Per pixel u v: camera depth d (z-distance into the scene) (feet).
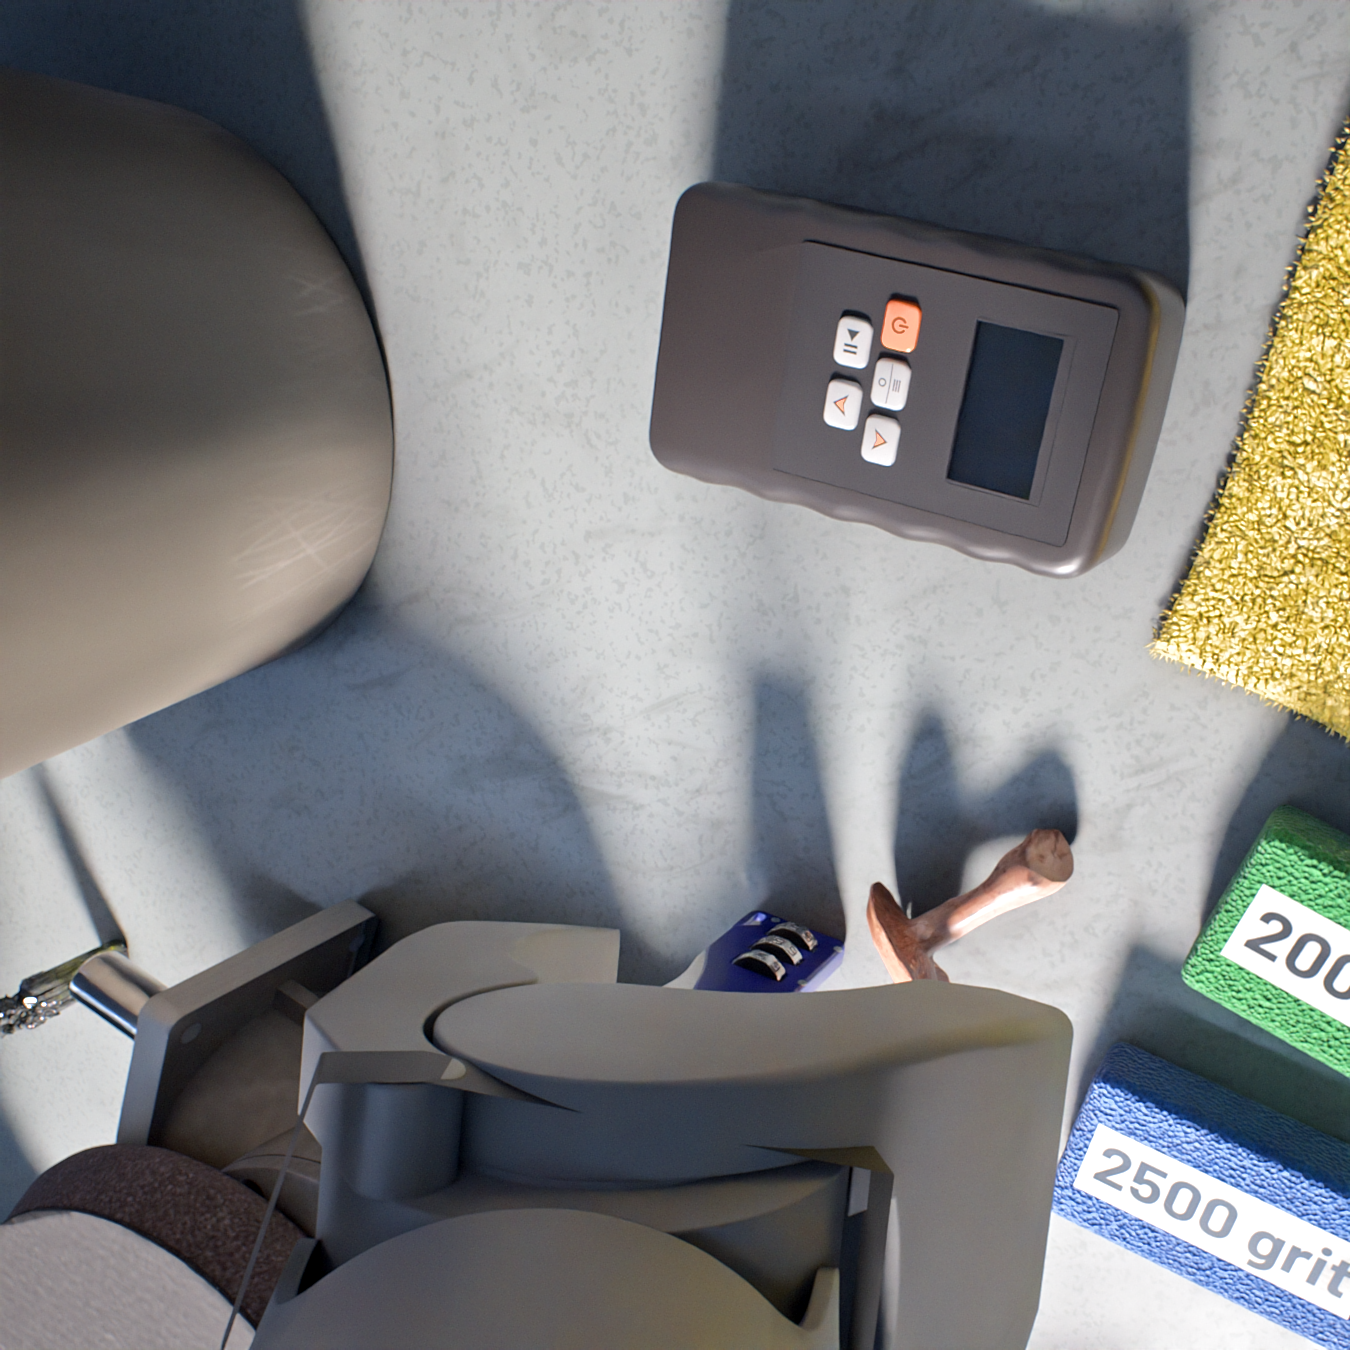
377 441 1.244
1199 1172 1.110
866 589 1.144
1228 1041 1.146
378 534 1.297
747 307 0.998
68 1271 1.218
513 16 1.108
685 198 0.991
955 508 0.984
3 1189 1.912
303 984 1.404
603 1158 0.509
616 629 1.249
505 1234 0.437
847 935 1.256
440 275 1.206
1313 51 0.906
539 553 1.256
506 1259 0.420
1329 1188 1.074
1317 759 1.047
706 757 1.255
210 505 1.052
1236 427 0.996
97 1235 1.184
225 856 1.536
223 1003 1.293
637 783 1.293
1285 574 0.999
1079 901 1.158
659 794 1.287
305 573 1.210
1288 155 0.930
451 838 1.402
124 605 0.999
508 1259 0.420
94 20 1.261
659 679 1.248
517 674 1.307
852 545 1.137
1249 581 1.009
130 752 1.543
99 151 1.042
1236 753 1.069
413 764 1.390
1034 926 1.182
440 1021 0.554
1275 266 0.954
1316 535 0.983
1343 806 1.051
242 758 1.479
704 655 1.223
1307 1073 1.128
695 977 1.163
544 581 1.263
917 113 1.013
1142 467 0.986
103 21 1.257
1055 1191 1.171
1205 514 1.023
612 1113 0.508
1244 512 0.998
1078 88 0.967
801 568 1.161
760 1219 0.504
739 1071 0.533
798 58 1.033
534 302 1.179
